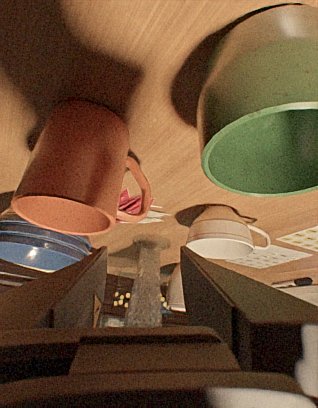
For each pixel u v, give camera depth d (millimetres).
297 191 170
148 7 161
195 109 227
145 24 170
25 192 186
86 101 227
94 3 163
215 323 79
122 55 191
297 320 59
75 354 50
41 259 455
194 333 53
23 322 58
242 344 63
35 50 194
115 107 235
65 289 76
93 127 216
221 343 53
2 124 272
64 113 221
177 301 609
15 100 240
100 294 116
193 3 157
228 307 69
